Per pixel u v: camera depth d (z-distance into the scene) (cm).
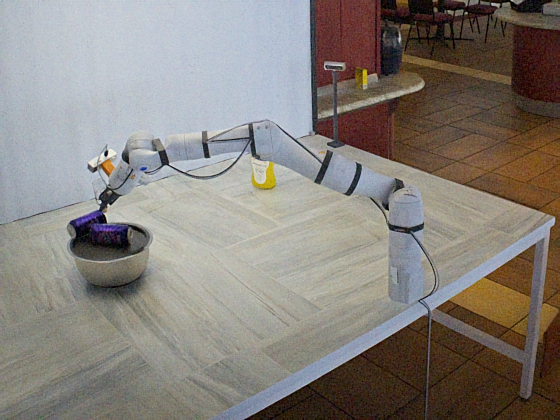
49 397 138.8
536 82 608.6
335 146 305.1
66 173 238.7
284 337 168.0
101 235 188.5
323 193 257.6
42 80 227.1
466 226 230.2
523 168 496.9
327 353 161.8
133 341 163.0
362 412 248.7
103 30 241.6
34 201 230.9
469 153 528.7
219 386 147.9
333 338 168.0
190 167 278.2
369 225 231.6
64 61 232.4
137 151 164.8
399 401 255.1
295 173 276.7
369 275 199.1
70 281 189.2
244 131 172.6
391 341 295.2
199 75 275.0
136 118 256.9
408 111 636.1
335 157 179.0
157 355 158.0
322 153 179.2
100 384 145.3
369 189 182.3
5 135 220.1
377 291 190.4
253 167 261.6
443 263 205.8
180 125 271.2
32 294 180.6
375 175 183.2
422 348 289.8
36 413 133.1
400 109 642.3
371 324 174.3
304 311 180.0
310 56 315.9
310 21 311.5
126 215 234.8
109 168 178.2
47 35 226.3
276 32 300.1
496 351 286.2
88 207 239.7
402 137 565.9
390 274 184.8
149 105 259.8
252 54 292.5
